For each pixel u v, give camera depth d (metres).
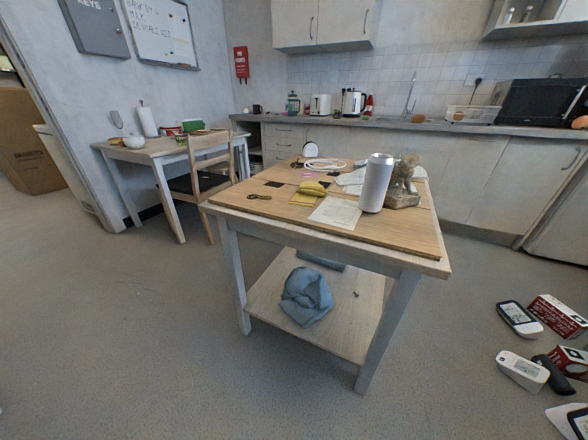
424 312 1.191
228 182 1.804
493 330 1.102
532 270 1.499
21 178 2.392
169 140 1.726
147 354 0.979
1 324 1.100
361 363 0.756
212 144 1.477
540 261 1.585
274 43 1.947
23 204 2.321
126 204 1.812
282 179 0.838
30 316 1.142
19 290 1.293
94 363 0.944
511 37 1.538
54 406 0.811
